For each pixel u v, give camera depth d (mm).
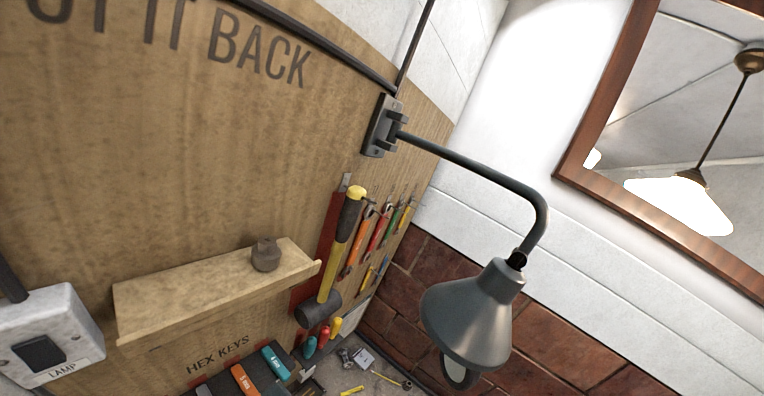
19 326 59
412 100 352
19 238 64
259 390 307
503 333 205
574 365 501
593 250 460
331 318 627
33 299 72
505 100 567
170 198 143
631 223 423
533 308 566
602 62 391
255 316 316
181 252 171
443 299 243
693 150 298
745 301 242
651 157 364
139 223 129
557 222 509
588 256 470
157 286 145
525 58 504
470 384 532
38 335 69
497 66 555
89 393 124
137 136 105
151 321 120
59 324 80
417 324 828
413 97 349
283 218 264
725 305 275
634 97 360
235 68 134
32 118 55
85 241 99
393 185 476
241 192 197
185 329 132
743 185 233
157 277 151
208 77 123
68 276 95
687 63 264
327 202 321
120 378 152
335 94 224
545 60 475
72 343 89
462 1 321
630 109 373
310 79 190
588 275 474
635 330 393
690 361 299
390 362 928
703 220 302
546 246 535
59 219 82
